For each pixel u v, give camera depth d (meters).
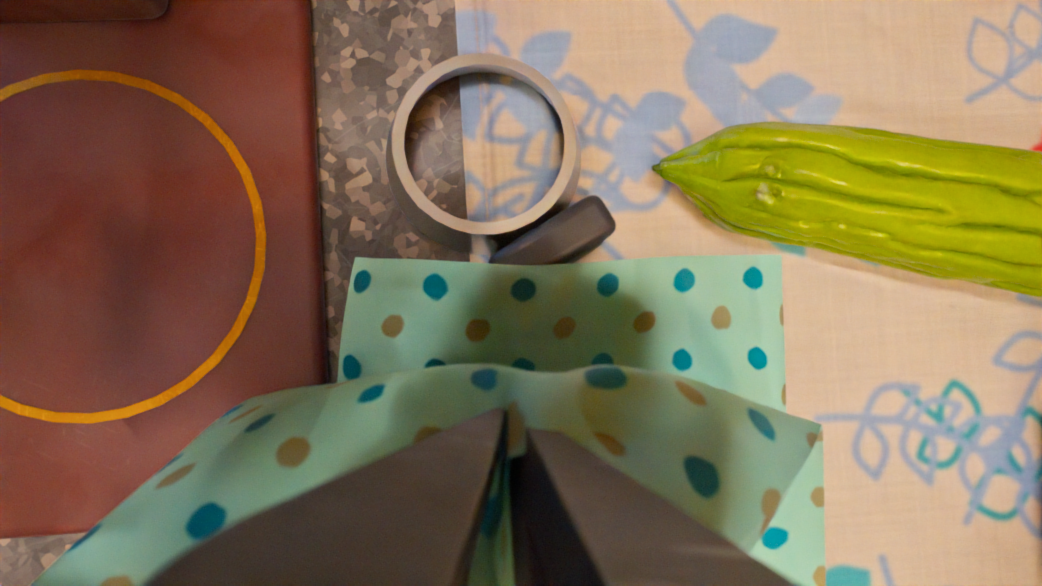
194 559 0.054
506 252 0.195
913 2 0.231
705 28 0.226
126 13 0.201
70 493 0.201
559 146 0.222
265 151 0.209
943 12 0.231
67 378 0.202
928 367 0.225
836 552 0.221
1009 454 0.226
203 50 0.209
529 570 0.093
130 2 0.195
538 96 0.222
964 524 0.224
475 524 0.081
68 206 0.205
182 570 0.052
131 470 0.202
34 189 0.204
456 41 0.222
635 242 0.222
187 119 0.208
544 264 0.195
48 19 0.201
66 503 0.201
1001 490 0.225
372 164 0.219
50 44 0.207
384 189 0.218
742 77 0.226
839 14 0.229
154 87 0.207
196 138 0.208
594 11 0.224
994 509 0.225
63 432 0.202
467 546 0.072
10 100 0.205
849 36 0.229
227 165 0.208
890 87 0.229
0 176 0.204
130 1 0.194
